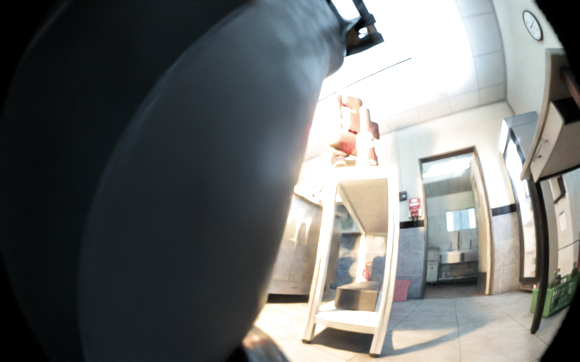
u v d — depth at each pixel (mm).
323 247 738
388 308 507
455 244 3798
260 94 147
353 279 2484
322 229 769
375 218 1407
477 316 578
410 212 2254
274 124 161
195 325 85
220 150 116
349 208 1179
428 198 5004
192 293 90
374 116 2834
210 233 106
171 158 89
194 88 99
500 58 923
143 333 57
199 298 93
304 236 1392
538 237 501
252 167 138
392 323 848
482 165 1639
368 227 1703
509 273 896
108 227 57
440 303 1266
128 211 67
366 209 1251
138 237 70
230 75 121
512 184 1124
